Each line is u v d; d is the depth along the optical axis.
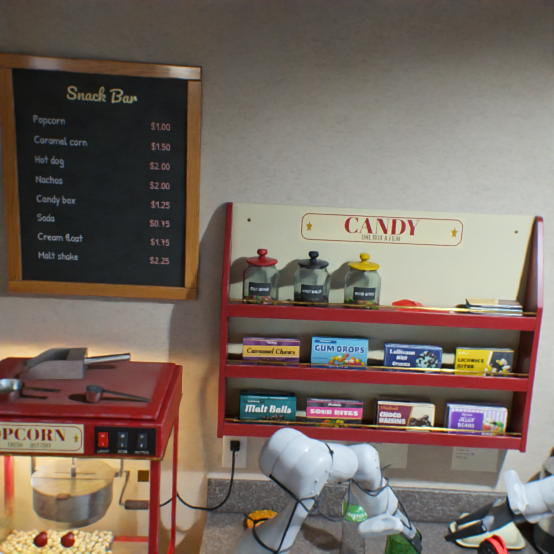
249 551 1.447
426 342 2.392
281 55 2.200
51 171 2.263
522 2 2.171
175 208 2.289
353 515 2.257
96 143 2.244
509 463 2.498
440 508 2.513
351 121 2.243
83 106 2.220
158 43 2.192
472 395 2.433
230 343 2.391
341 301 2.360
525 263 2.334
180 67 2.184
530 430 2.472
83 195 2.280
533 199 2.299
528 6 2.174
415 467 2.502
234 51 2.197
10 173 2.253
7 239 2.298
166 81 2.204
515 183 2.287
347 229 2.307
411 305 2.275
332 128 2.248
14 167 2.249
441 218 2.300
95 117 2.227
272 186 2.287
